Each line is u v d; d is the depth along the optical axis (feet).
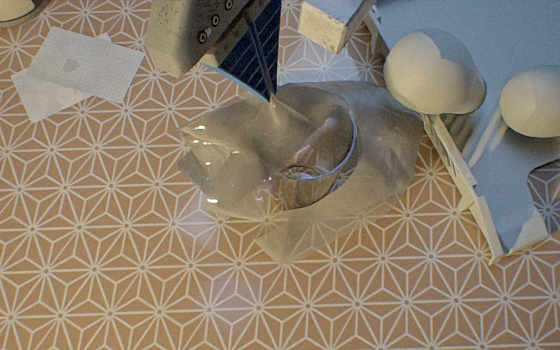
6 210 2.092
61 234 2.059
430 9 2.351
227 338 1.928
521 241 1.977
